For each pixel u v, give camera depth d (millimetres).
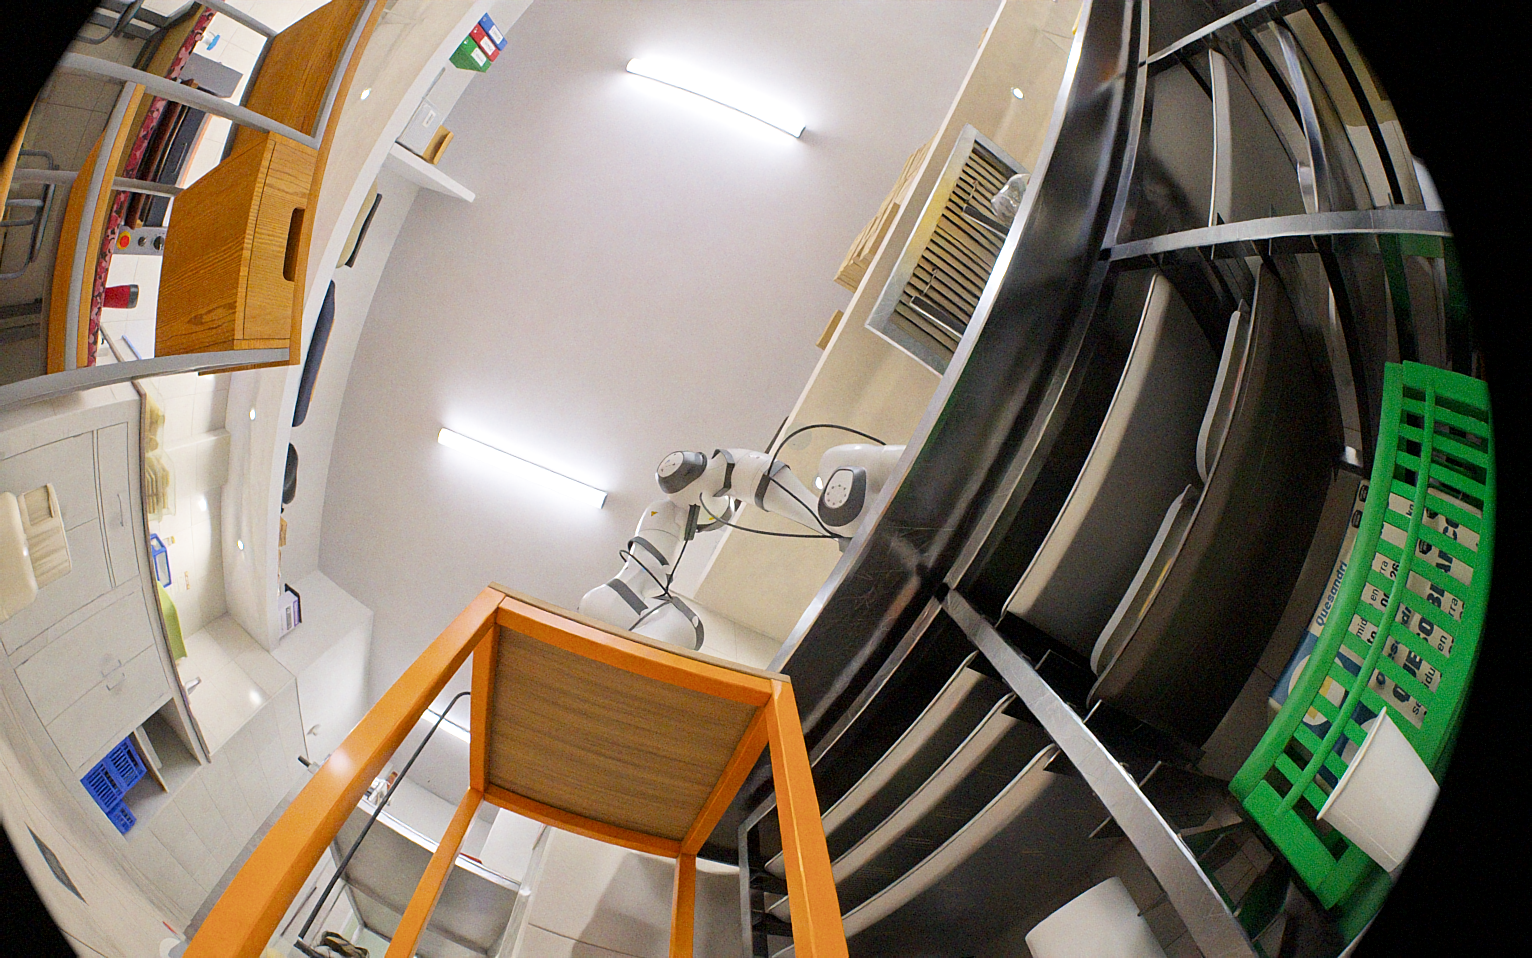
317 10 352
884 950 391
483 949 1130
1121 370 506
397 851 896
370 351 2582
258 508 1785
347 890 1063
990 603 605
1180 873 106
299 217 539
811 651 622
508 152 2249
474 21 1211
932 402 537
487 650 465
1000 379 519
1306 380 181
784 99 2169
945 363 1262
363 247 2114
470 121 2157
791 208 2383
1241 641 265
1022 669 366
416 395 2674
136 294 474
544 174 2307
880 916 353
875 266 1526
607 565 2977
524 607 466
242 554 1871
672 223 2415
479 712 492
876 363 1624
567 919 518
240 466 1718
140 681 694
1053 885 376
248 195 387
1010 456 546
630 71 2084
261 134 457
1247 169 184
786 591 1867
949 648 625
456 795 3747
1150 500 399
